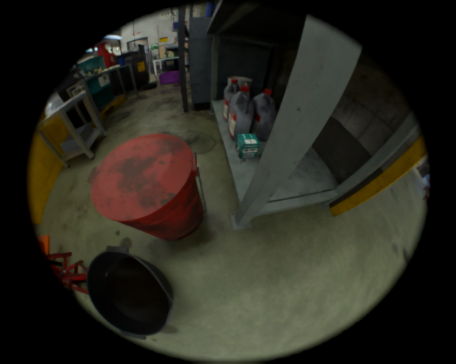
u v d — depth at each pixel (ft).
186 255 1.638
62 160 1.966
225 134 2.428
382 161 0.976
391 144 0.790
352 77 1.042
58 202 1.632
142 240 1.668
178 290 1.303
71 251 1.161
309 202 1.712
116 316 0.656
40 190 1.302
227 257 1.676
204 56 2.495
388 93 0.614
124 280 1.172
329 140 2.068
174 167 0.918
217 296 1.310
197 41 2.008
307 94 0.342
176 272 1.466
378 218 2.102
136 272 1.300
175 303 1.167
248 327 0.989
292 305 1.195
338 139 1.848
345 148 1.740
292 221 2.061
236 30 1.389
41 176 1.361
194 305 1.188
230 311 1.169
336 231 1.947
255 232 1.927
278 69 2.806
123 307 0.875
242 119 1.880
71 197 1.809
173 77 6.780
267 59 2.723
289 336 0.802
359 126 1.341
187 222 1.361
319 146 2.371
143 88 6.198
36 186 1.152
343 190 1.718
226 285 1.423
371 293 0.964
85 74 1.618
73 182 2.043
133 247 1.573
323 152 2.294
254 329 0.961
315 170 2.082
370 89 0.864
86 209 1.753
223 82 3.388
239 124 1.964
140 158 0.908
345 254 1.653
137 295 1.079
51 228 1.208
